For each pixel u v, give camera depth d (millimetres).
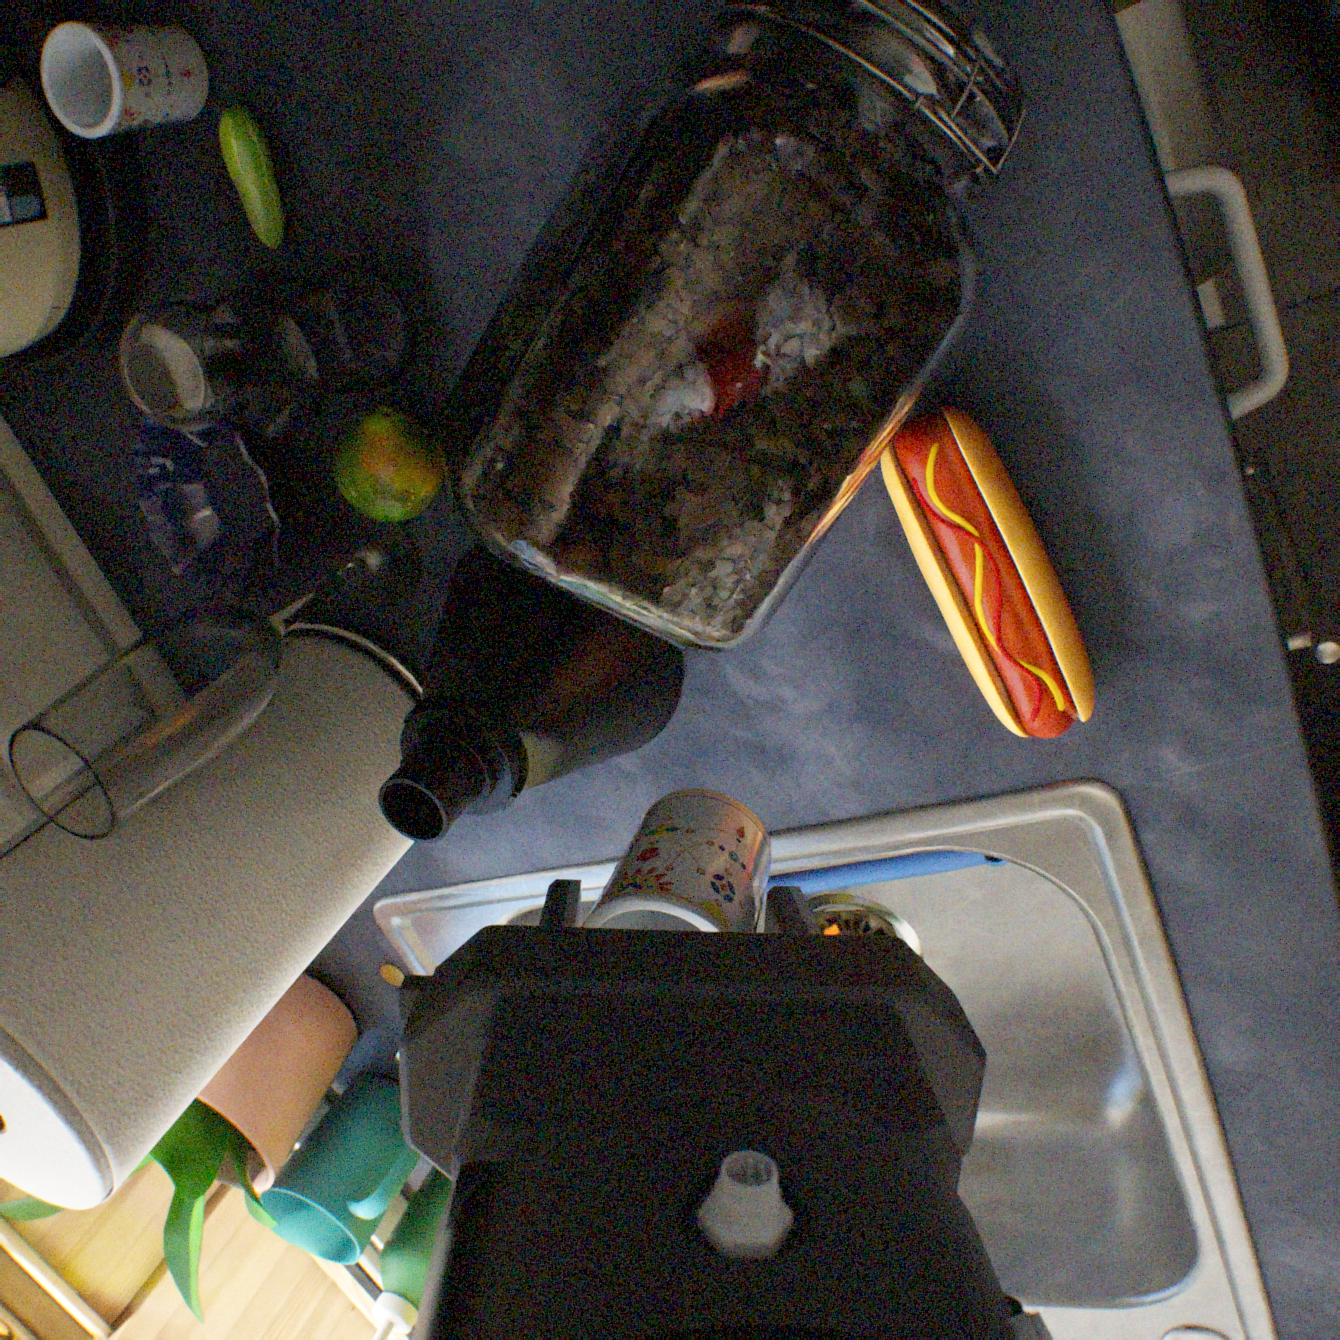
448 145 427
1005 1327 124
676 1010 199
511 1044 186
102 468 596
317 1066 747
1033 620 416
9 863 424
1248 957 485
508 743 445
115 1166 400
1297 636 499
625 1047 187
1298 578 540
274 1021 742
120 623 647
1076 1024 757
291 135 449
